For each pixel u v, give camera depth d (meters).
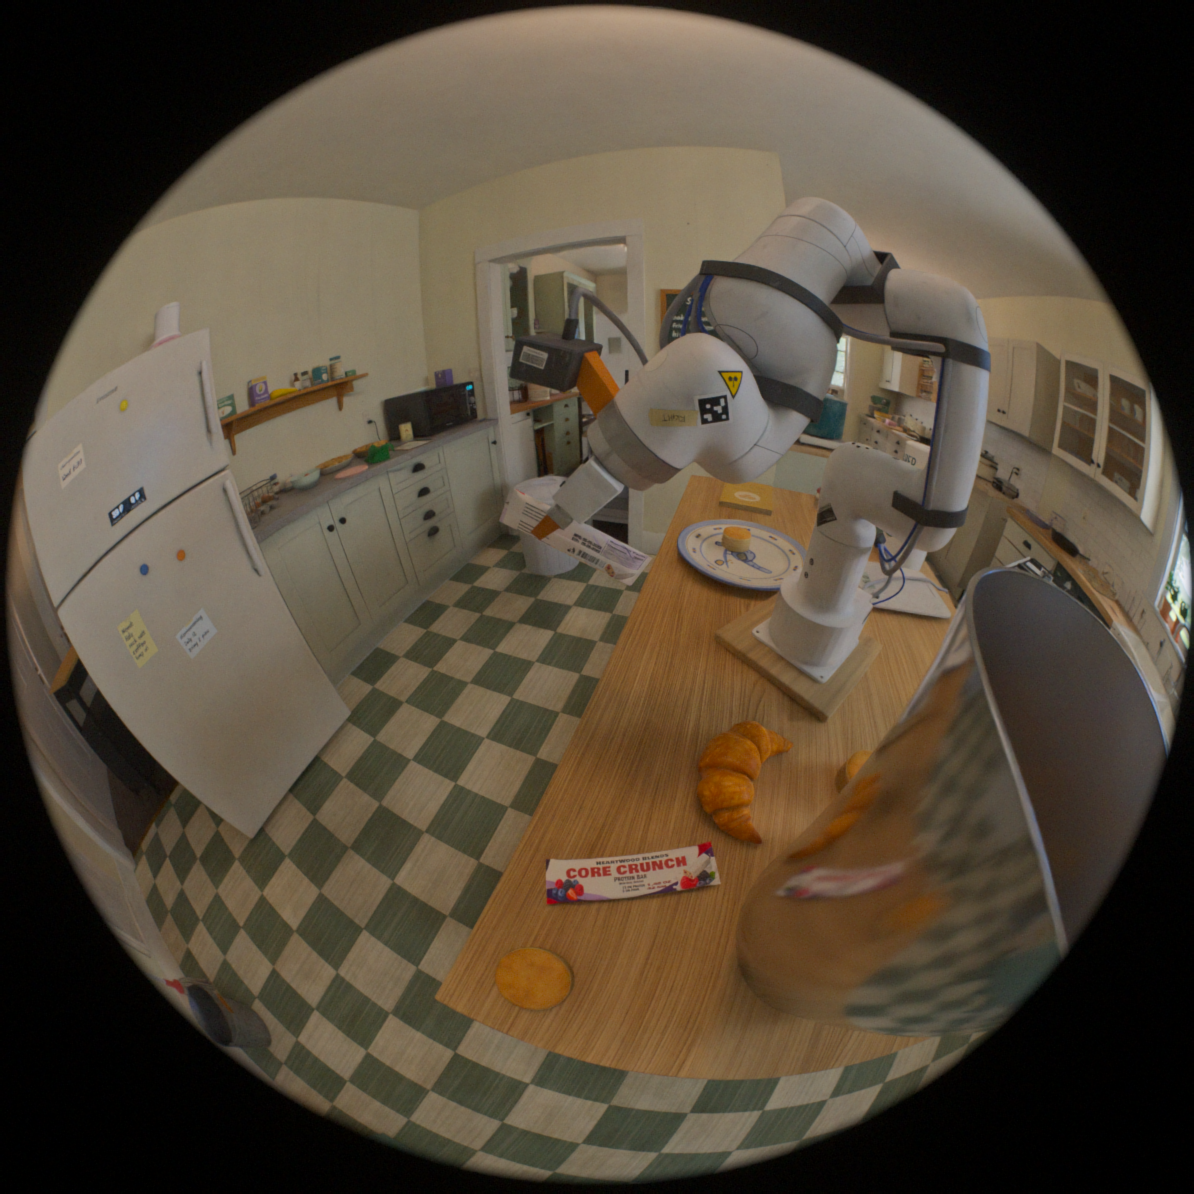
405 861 0.923
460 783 1.203
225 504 0.724
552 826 0.307
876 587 0.575
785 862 0.186
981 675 0.061
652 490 2.278
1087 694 0.068
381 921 0.720
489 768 1.263
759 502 0.902
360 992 0.468
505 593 2.190
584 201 1.280
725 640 0.492
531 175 1.191
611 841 0.293
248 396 1.083
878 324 0.201
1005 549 1.320
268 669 0.964
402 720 1.425
